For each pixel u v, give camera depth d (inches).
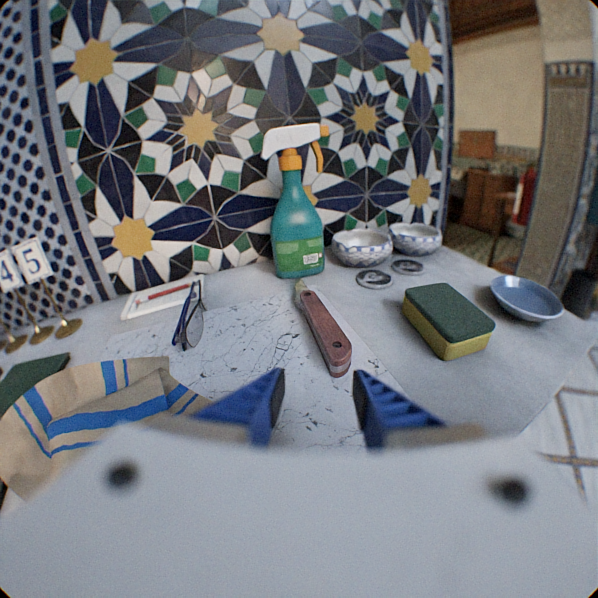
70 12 5.67
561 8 15.38
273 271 16.52
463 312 8.81
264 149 11.60
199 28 9.28
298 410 7.33
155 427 2.22
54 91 7.90
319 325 9.45
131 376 8.61
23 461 4.47
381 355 9.14
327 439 6.38
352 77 13.45
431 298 9.89
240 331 11.05
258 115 13.24
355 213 18.82
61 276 13.22
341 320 11.10
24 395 5.56
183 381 8.61
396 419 2.73
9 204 9.56
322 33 11.33
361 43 12.22
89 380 7.76
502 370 7.47
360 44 12.25
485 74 89.12
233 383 8.45
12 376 8.07
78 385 7.43
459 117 119.35
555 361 7.12
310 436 6.52
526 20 51.29
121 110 10.29
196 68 10.59
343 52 12.35
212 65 10.79
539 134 78.11
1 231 9.94
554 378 6.50
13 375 8.14
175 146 12.57
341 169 16.72
